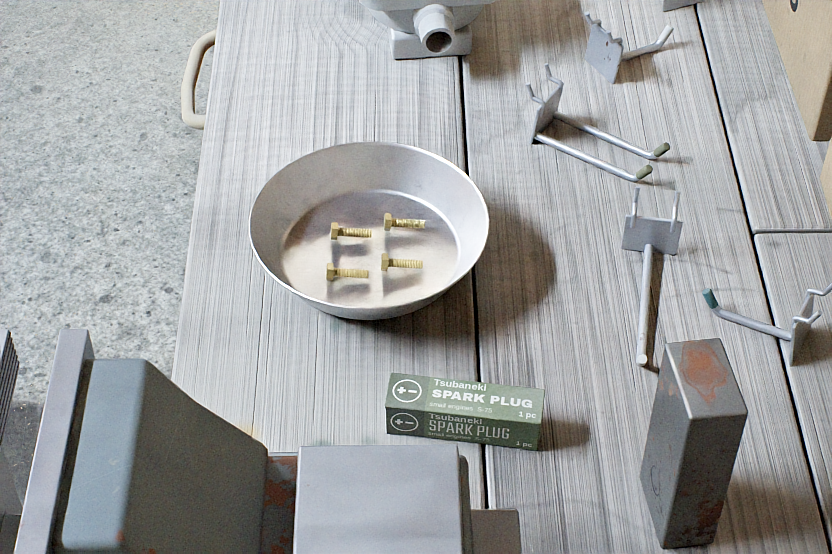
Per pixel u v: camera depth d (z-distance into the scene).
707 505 0.764
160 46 2.366
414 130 1.030
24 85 2.295
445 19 1.036
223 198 0.981
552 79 1.011
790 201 0.980
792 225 0.964
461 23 1.072
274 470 0.683
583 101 1.053
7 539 0.680
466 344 0.892
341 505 0.655
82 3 2.446
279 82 1.066
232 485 0.658
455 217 0.941
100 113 2.249
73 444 0.612
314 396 0.863
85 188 2.132
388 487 0.662
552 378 0.873
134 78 2.309
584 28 1.113
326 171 0.957
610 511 0.808
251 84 1.065
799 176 0.998
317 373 0.875
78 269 2.019
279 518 0.664
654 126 1.034
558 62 1.084
